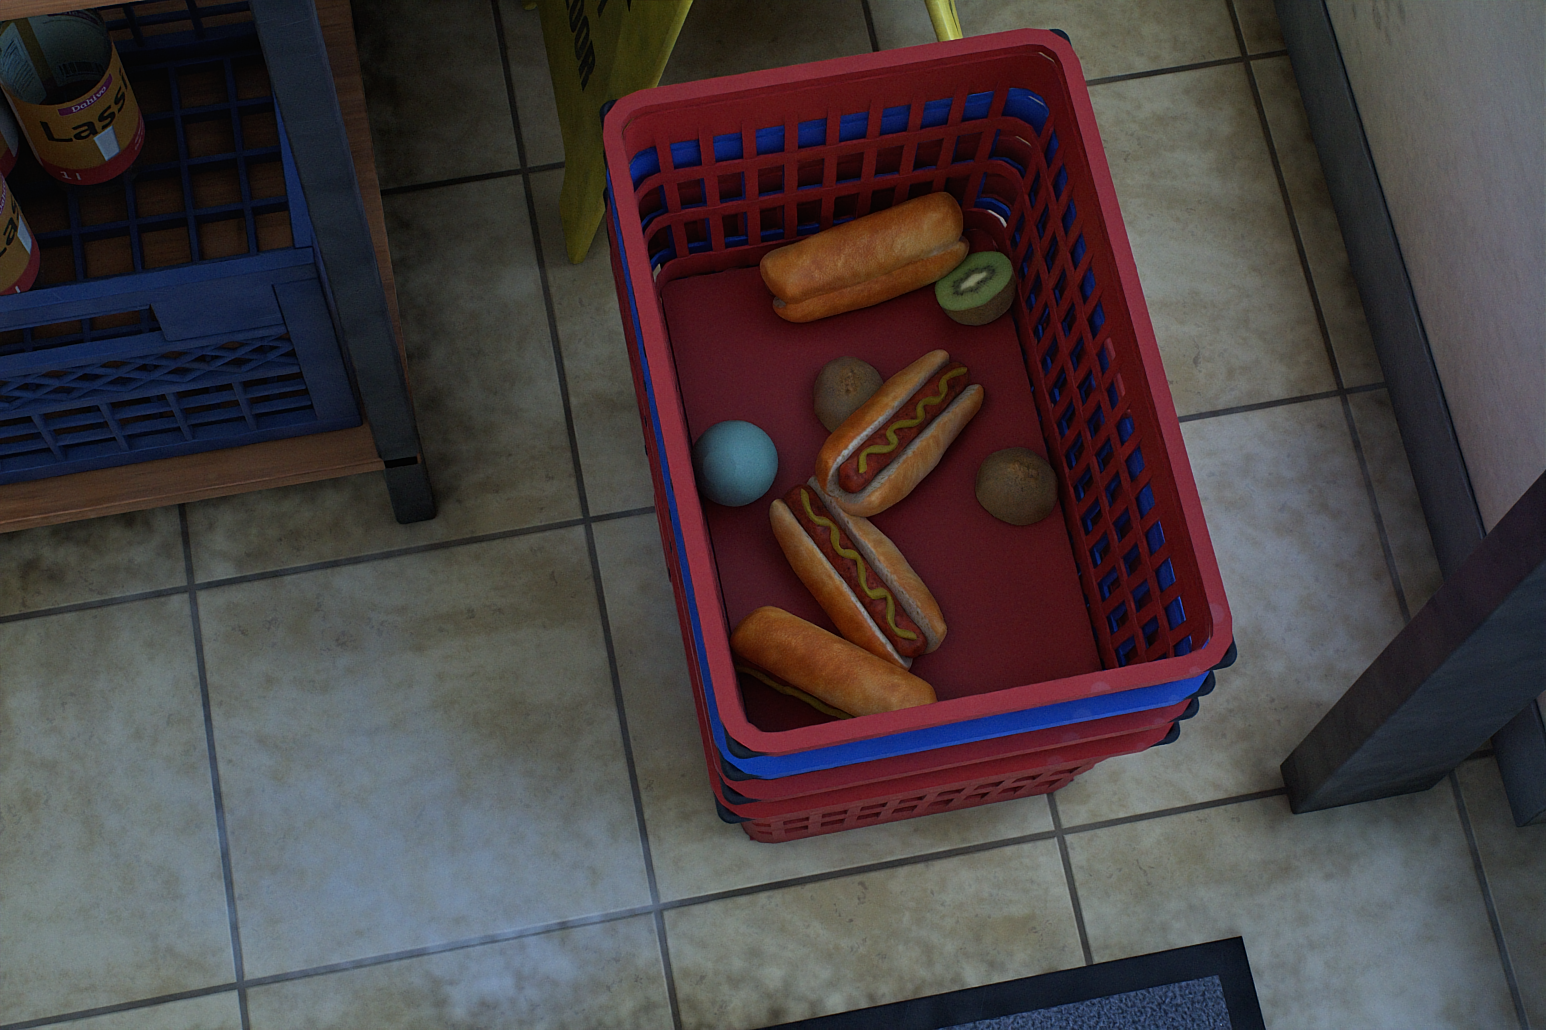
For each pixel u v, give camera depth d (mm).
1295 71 2147
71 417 1758
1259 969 1894
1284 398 2051
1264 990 1889
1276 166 2123
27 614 1949
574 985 1870
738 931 1888
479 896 1889
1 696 1926
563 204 2065
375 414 1774
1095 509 1772
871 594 1744
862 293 1830
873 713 1693
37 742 1915
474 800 1913
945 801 1898
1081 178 1687
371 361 1691
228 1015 1852
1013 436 1839
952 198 1835
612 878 1898
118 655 1940
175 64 1939
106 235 1898
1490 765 1954
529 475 2003
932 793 1799
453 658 1950
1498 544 1440
